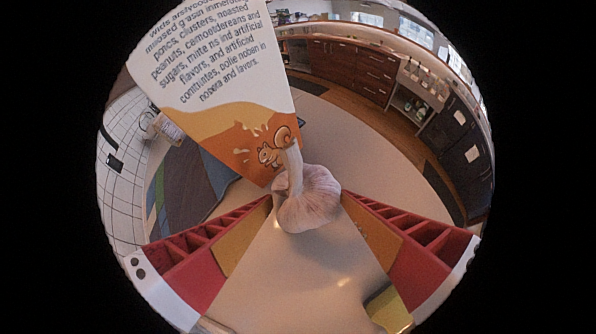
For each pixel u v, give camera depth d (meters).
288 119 0.088
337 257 0.086
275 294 0.076
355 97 1.344
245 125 0.063
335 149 0.129
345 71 1.147
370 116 1.179
